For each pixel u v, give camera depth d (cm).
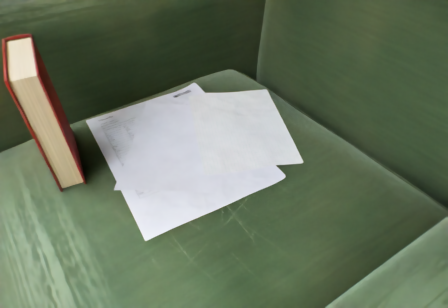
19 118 64.6
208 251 44.2
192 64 77.7
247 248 44.5
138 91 74.2
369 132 64.9
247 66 86.6
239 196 50.5
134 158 57.0
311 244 44.8
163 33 70.4
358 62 62.7
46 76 49.3
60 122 46.8
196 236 45.9
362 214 48.1
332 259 43.4
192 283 41.2
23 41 48.5
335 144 58.2
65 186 52.5
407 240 45.6
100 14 63.9
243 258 43.5
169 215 48.3
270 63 81.6
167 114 65.2
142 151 58.1
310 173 53.7
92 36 63.7
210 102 67.0
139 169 55.0
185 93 70.2
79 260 44.5
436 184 58.0
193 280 41.5
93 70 66.9
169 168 55.0
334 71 67.3
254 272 42.2
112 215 48.9
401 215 48.1
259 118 63.5
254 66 87.8
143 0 67.2
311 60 71.3
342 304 25.6
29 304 41.6
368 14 59.4
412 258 27.7
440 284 24.5
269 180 52.6
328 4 64.9
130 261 43.8
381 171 54.0
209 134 60.7
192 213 48.5
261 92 69.8
